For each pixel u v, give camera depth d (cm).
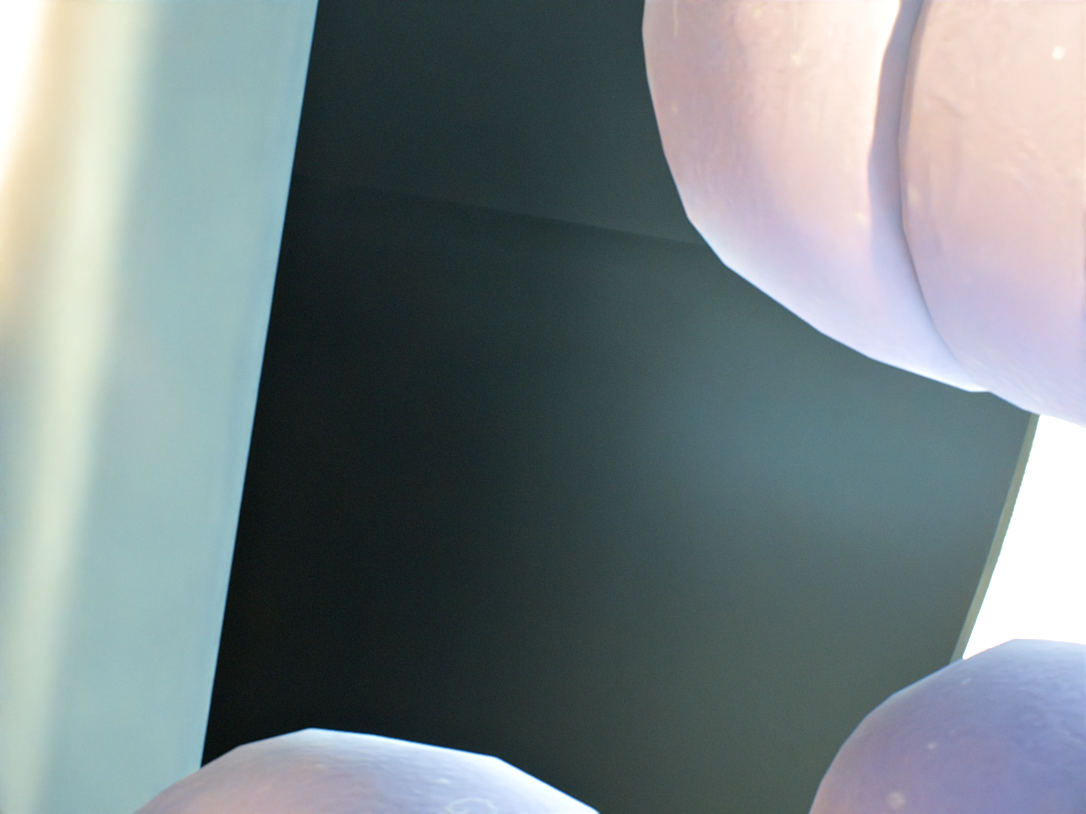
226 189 10.5
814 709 15.1
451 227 16.2
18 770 9.9
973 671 8.2
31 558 9.8
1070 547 47.9
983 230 5.8
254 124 10.6
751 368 15.7
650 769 15.1
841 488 15.5
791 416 15.6
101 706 10.3
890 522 15.3
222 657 15.8
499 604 15.7
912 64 5.9
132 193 9.8
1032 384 6.1
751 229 6.5
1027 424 15.3
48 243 9.6
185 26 9.9
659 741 15.2
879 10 6.0
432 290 16.2
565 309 16.0
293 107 10.9
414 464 16.1
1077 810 7.6
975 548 15.2
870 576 15.3
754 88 6.2
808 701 15.1
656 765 15.1
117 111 9.7
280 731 15.5
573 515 15.8
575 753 15.2
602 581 15.6
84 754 10.3
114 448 10.0
